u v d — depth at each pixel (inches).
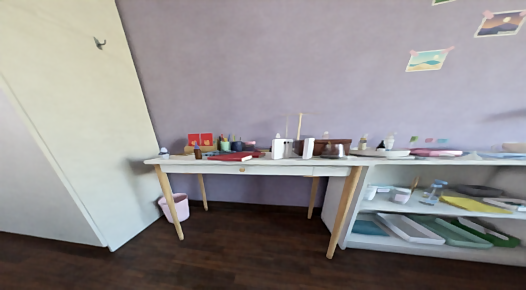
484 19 22.98
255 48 30.03
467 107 27.63
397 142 32.16
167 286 23.73
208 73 33.60
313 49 28.37
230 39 30.20
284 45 28.95
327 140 23.52
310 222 40.10
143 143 38.61
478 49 24.40
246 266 26.99
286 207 44.34
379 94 29.31
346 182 21.46
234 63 31.82
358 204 25.50
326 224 38.19
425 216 34.70
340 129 33.23
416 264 26.37
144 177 39.16
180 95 36.88
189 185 48.60
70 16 24.05
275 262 27.66
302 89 31.43
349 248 30.54
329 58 28.48
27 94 19.95
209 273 25.81
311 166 21.24
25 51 19.71
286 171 22.30
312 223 39.62
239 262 27.90
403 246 27.53
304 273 25.28
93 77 27.36
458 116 28.41
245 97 34.22
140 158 37.81
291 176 40.30
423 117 29.50
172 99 37.69
